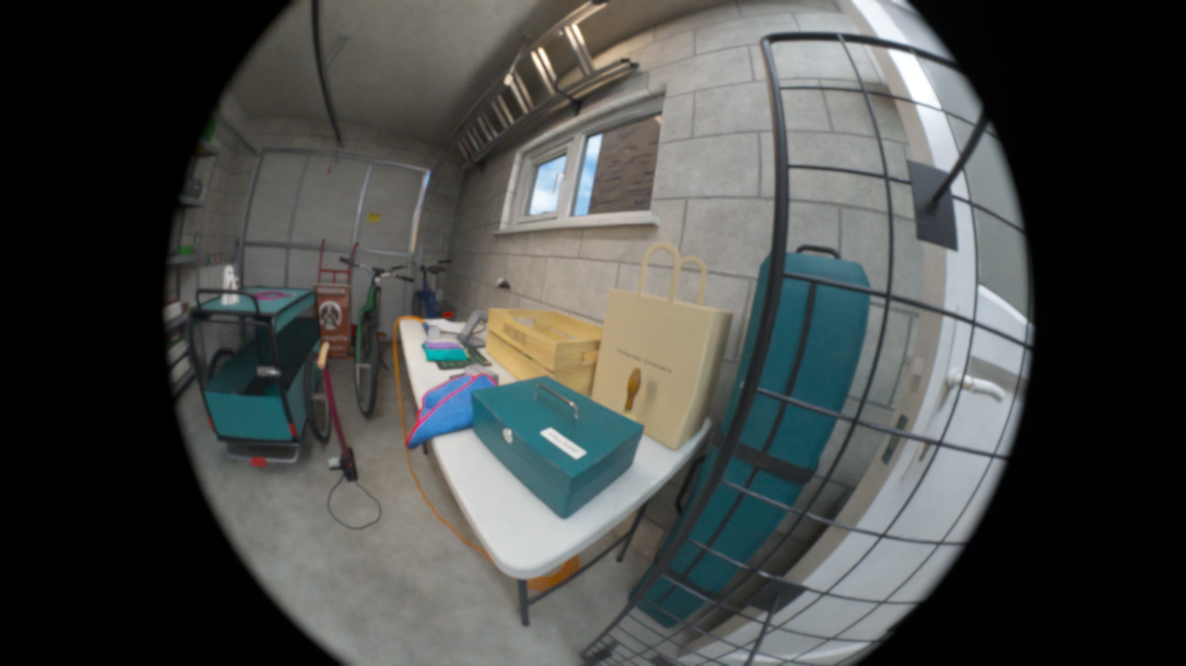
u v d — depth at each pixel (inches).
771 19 14.57
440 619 10.77
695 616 16.17
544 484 10.99
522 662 8.27
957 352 3.36
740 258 23.60
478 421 15.15
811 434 11.24
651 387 19.95
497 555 7.34
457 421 15.44
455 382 19.69
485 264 68.90
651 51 30.02
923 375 5.17
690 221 27.55
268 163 28.89
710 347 17.54
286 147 33.57
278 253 45.51
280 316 18.73
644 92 32.33
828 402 10.80
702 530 15.56
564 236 43.50
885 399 12.30
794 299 13.08
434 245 100.64
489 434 14.25
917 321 10.42
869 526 5.01
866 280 9.58
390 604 9.06
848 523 6.33
